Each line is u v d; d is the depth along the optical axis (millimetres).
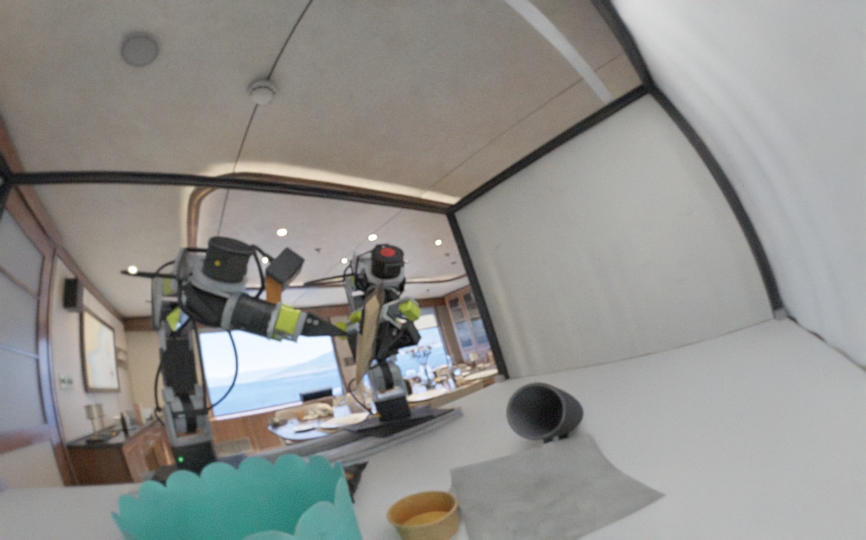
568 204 938
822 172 134
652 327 737
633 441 301
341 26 683
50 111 434
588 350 897
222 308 319
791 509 61
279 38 660
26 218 611
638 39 450
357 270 584
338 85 923
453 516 226
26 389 520
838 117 73
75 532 119
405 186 1753
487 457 410
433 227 2478
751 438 169
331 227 2039
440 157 1535
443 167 1638
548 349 1008
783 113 153
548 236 1004
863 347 112
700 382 382
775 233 357
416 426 629
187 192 1212
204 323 314
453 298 5652
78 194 853
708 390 337
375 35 747
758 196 374
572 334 939
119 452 926
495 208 1166
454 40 821
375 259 500
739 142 338
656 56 440
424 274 3955
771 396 211
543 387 389
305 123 1065
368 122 1158
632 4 296
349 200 1006
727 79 226
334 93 956
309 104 974
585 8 683
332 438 635
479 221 1225
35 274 734
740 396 262
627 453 278
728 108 291
